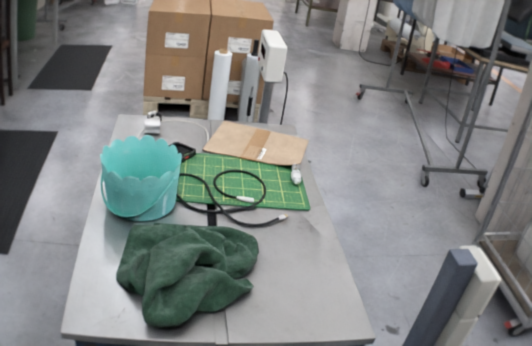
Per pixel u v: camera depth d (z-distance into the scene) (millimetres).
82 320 782
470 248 755
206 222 1096
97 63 3973
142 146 1149
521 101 2338
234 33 3027
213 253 904
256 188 1246
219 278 869
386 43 5692
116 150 1116
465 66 4757
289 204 1206
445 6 2789
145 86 3123
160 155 1154
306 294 944
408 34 5194
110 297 845
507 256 2157
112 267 915
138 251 963
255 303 902
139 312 829
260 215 1153
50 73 3662
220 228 1046
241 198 1179
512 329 1860
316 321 884
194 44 3028
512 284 1972
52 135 2797
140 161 1165
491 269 712
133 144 1139
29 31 4363
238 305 890
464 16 2841
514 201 2372
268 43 1780
